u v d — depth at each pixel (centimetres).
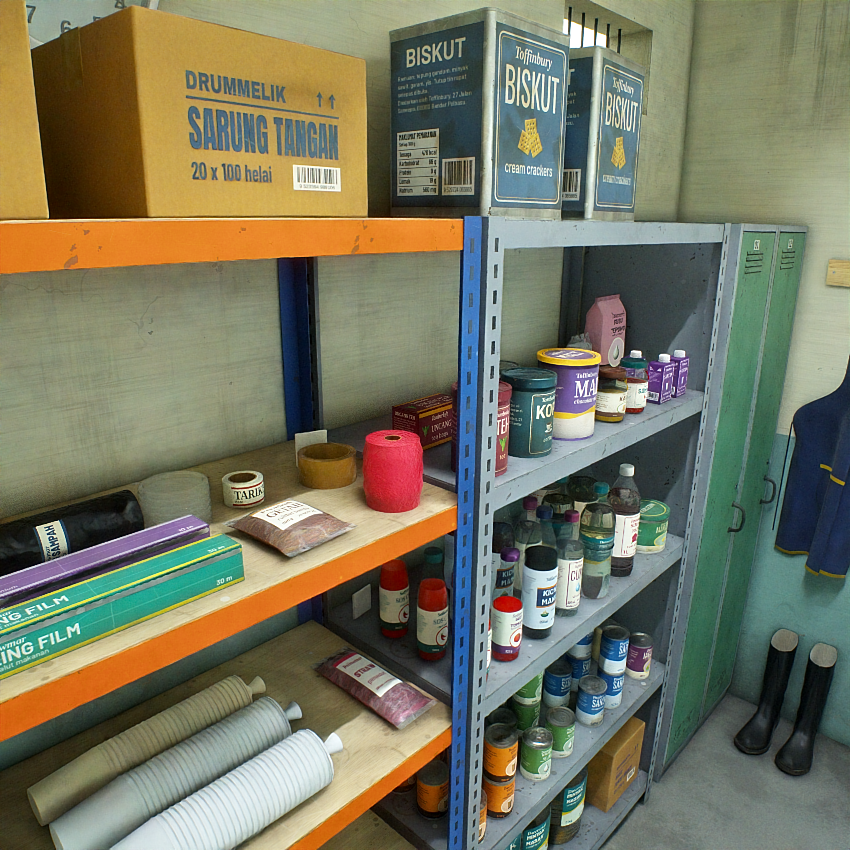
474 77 104.3
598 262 196.4
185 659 126.8
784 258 197.8
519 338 184.0
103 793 90.5
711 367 171.1
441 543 177.9
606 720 177.3
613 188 135.5
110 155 69.6
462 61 105.2
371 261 139.9
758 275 183.6
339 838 141.7
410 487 100.6
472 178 108.8
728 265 171.2
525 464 121.6
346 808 100.4
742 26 210.4
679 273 180.5
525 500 151.0
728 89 217.8
